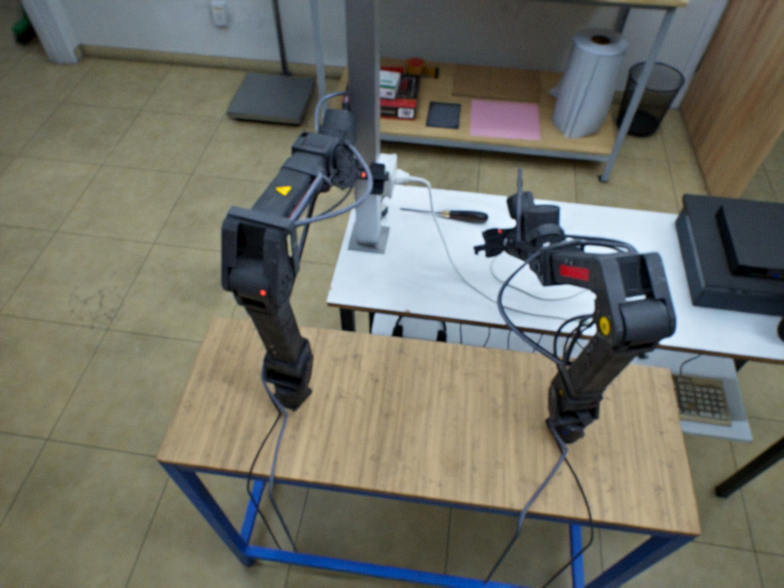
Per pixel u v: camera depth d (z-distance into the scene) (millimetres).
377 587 1639
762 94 2263
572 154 2601
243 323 1212
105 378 2054
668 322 741
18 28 3350
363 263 1329
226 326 1207
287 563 1573
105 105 3067
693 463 1860
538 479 1008
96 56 3365
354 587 1639
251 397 1106
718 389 1631
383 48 3052
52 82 3200
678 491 994
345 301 1262
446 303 1258
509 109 2769
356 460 1029
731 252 1206
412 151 2829
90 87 3170
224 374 1137
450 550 1699
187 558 1687
